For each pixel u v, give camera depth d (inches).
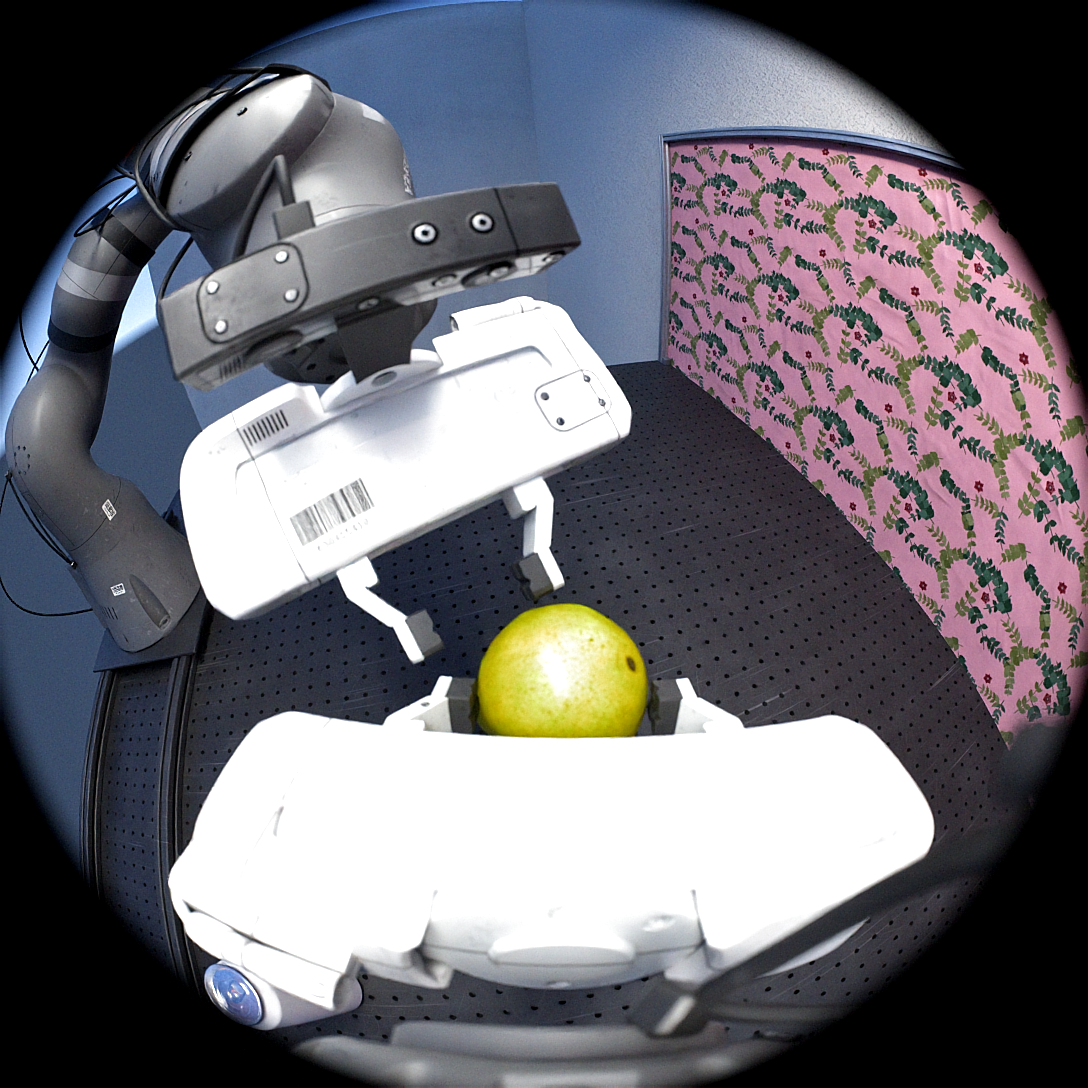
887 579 20.84
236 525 5.65
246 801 3.27
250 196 4.64
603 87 37.22
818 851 2.70
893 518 20.53
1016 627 11.68
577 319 83.51
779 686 17.44
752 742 4.40
